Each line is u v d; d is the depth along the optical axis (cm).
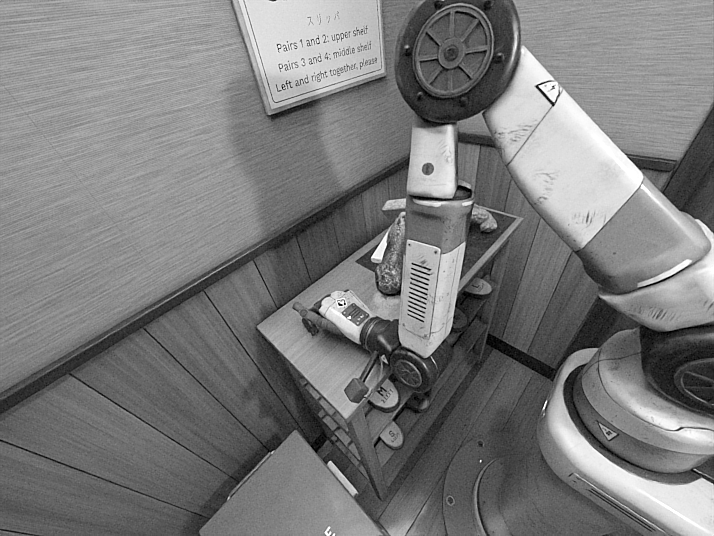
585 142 23.2
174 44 38.0
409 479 102.5
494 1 20.9
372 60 60.6
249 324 64.3
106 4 32.5
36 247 36.0
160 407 56.2
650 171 64.8
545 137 24.0
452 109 24.7
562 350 109.1
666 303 25.4
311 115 56.4
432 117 25.7
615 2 55.6
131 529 62.4
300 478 69.5
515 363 129.4
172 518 70.1
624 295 27.2
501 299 116.5
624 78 60.3
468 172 96.3
